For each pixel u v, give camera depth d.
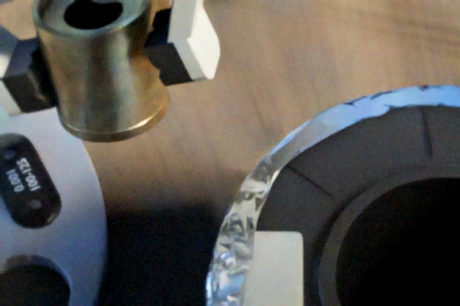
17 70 0.378
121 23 0.362
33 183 0.451
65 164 0.459
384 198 0.347
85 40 0.360
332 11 0.507
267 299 0.331
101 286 0.433
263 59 0.495
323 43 0.498
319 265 0.335
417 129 0.358
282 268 0.336
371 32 0.500
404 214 0.362
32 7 0.373
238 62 0.494
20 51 0.386
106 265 0.438
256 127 0.478
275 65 0.493
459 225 0.368
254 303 0.331
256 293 0.332
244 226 0.343
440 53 0.494
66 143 0.465
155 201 0.462
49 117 0.471
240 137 0.476
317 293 0.331
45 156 0.461
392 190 0.346
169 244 0.452
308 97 0.484
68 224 0.445
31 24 0.508
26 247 0.439
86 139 0.388
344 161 0.353
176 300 0.440
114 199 0.463
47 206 0.446
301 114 0.480
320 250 0.338
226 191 0.463
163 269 0.447
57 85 0.378
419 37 0.498
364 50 0.496
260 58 0.495
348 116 0.361
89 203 0.450
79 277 0.432
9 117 0.471
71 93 0.376
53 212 0.445
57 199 0.448
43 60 0.380
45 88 0.385
